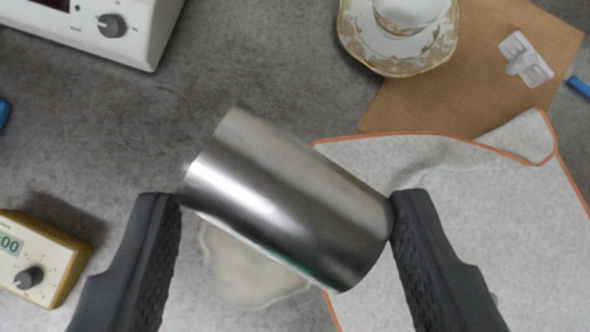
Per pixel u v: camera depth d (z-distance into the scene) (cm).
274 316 33.4
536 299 35.2
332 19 39.0
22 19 33.0
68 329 8.6
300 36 38.4
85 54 36.5
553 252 36.1
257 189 10.8
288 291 33.9
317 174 11.5
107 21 31.0
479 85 38.3
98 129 35.3
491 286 35.1
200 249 34.0
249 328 33.1
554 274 35.7
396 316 34.0
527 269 35.6
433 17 34.8
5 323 31.8
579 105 39.2
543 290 35.4
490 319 9.0
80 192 34.1
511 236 36.1
